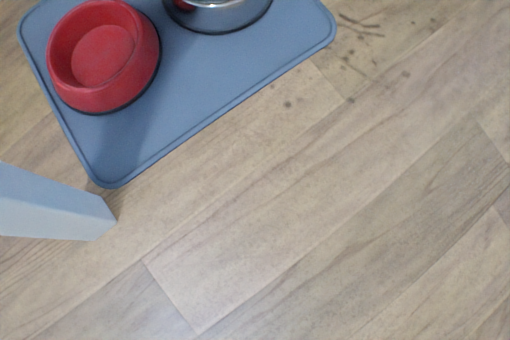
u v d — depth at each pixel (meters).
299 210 0.437
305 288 0.422
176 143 0.445
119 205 0.440
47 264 0.428
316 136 0.451
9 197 0.225
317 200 0.439
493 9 0.482
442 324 0.411
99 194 0.443
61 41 0.440
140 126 0.453
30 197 0.256
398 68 0.465
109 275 0.426
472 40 0.472
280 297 0.421
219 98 0.457
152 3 0.481
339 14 0.478
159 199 0.441
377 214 0.435
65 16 0.431
